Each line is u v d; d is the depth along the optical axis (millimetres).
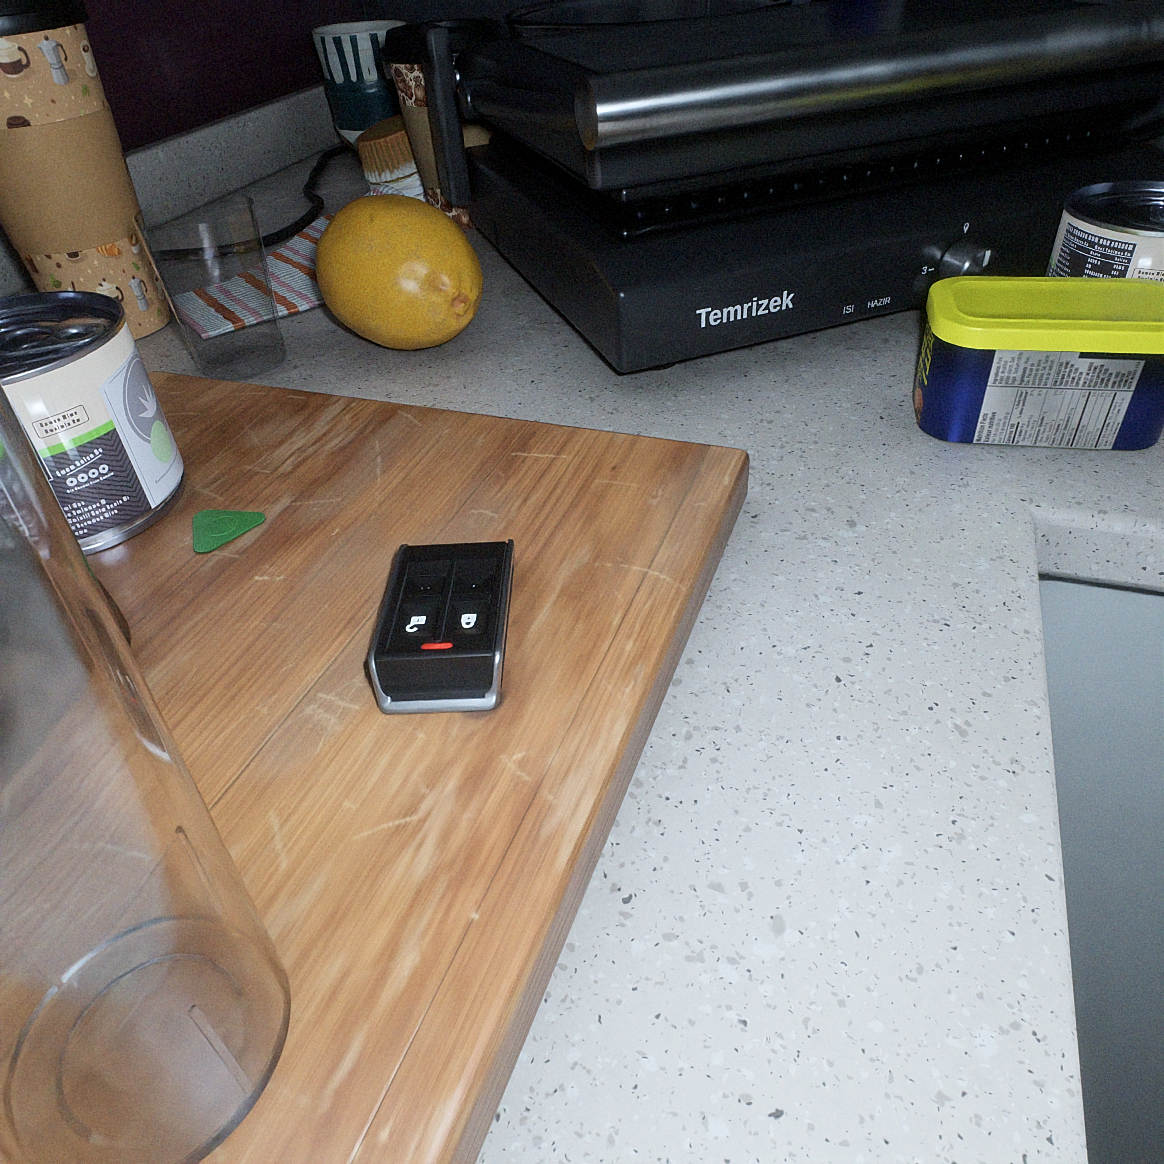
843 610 275
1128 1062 532
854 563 293
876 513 314
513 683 228
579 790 200
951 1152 159
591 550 271
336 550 279
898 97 322
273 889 184
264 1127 149
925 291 419
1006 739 231
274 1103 152
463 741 213
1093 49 336
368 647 242
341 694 228
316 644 244
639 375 412
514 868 185
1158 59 357
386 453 325
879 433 358
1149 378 316
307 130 789
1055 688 379
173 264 581
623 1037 178
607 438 324
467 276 414
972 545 297
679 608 249
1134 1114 565
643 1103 168
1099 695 374
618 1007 183
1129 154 449
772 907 198
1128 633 351
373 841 192
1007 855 205
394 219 402
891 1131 162
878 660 257
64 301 300
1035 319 317
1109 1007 505
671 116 293
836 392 387
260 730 220
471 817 196
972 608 272
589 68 392
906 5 488
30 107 400
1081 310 321
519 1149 163
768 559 297
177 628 253
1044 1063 169
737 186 408
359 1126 148
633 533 276
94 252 446
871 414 370
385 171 625
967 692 245
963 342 321
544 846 189
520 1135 165
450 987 166
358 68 708
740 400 387
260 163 739
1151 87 434
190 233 634
